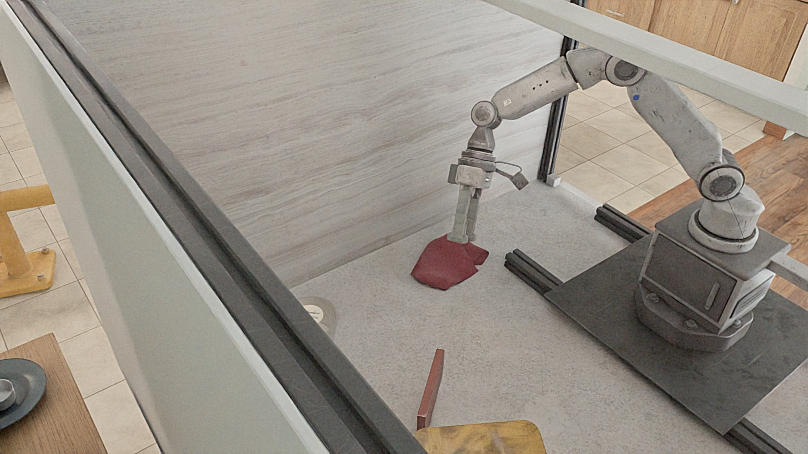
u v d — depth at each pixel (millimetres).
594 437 1186
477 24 1410
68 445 964
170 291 373
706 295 1244
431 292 1482
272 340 278
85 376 2194
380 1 1225
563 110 1727
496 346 1356
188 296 329
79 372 2207
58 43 546
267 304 304
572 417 1219
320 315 1306
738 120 3814
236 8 1059
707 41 3880
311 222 1413
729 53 3801
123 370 1190
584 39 555
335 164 1368
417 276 1492
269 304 301
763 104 450
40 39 535
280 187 1309
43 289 2520
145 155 408
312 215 1404
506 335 1382
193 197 361
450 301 1460
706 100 4016
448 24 1359
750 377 1248
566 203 1780
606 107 3903
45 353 1103
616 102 3961
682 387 1224
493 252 1603
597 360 1333
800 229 2970
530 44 1551
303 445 240
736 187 1143
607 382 1288
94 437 976
